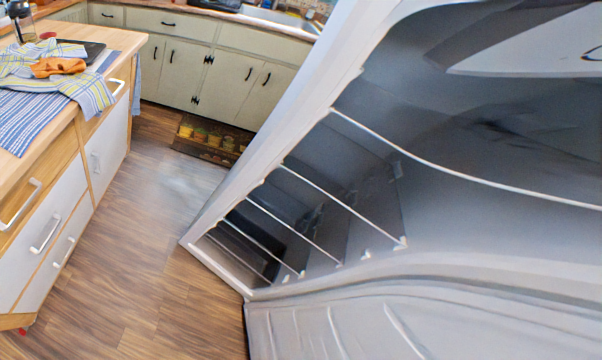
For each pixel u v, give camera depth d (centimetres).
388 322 30.8
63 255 90.2
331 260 52.0
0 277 49.5
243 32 121.0
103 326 87.0
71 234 91.2
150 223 121.4
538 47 19.3
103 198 132.4
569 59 19.1
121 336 84.3
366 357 33.2
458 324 25.2
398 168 43.4
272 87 135.8
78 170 75.6
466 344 24.9
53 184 61.2
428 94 37.0
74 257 108.1
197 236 94.2
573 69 19.3
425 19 32.6
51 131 46.9
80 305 92.8
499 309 23.6
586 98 28.4
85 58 68.0
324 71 29.2
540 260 22.6
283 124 39.5
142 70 174.9
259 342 69.4
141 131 174.3
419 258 29.6
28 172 48.3
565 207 23.7
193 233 93.4
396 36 36.4
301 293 60.4
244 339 80.7
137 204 129.7
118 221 122.2
